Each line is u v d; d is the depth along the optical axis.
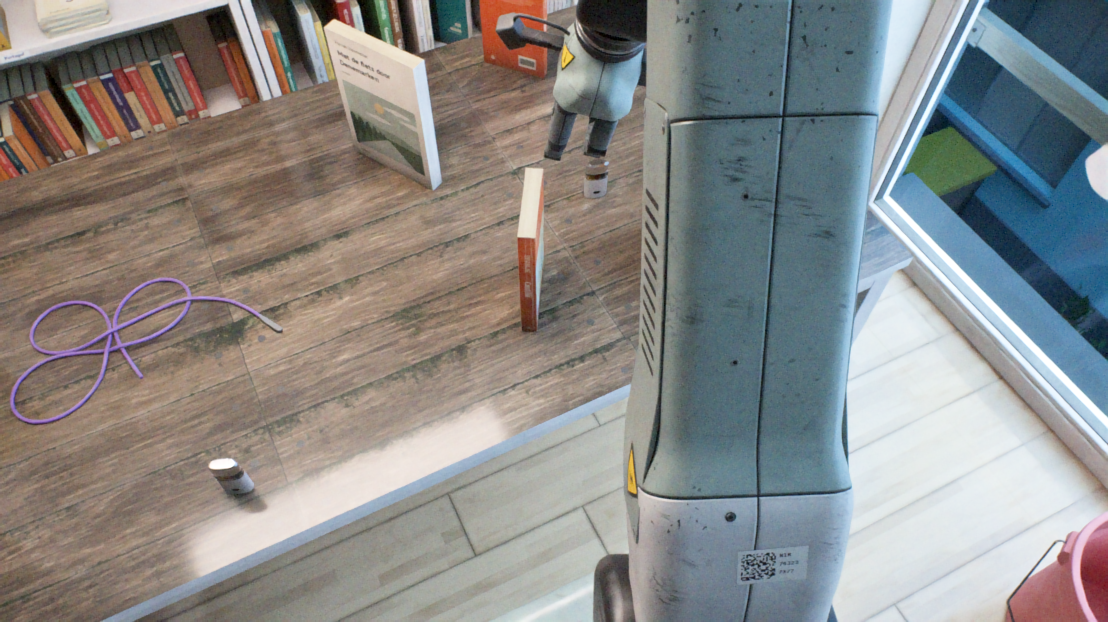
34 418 1.090
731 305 0.305
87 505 1.021
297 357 1.144
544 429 1.127
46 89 1.625
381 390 1.114
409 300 1.199
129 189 1.324
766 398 0.320
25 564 0.979
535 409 1.097
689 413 0.322
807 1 0.267
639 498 0.349
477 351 1.149
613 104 0.677
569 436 1.866
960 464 1.827
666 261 0.308
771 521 0.331
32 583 0.966
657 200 0.315
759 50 0.272
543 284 1.215
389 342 1.158
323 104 1.439
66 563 0.980
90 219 1.288
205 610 1.647
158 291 1.208
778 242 0.297
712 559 0.338
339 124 1.411
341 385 1.118
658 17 0.301
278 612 1.645
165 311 1.188
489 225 1.281
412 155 1.282
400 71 1.145
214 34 1.721
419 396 1.108
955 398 1.921
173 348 1.152
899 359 1.982
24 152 1.590
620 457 1.836
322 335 1.164
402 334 1.165
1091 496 1.783
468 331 1.168
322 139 1.390
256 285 1.215
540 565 1.698
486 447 1.065
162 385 1.118
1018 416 1.894
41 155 1.701
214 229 1.276
